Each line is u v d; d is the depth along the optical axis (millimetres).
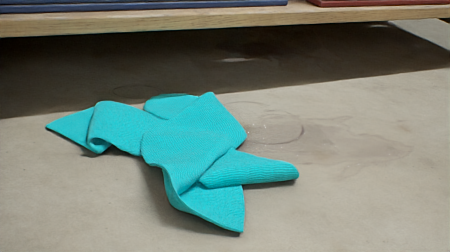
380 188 640
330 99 839
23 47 833
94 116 641
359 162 685
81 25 625
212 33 1018
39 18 598
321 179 637
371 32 1177
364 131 762
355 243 544
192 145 623
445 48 1158
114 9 653
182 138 635
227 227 521
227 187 584
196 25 702
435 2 931
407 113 837
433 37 1216
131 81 788
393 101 869
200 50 934
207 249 504
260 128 723
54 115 672
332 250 530
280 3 779
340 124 769
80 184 560
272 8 767
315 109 800
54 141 621
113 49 880
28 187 543
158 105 726
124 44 905
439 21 1344
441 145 760
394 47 1111
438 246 560
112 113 652
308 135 727
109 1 645
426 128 801
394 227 577
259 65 915
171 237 511
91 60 830
